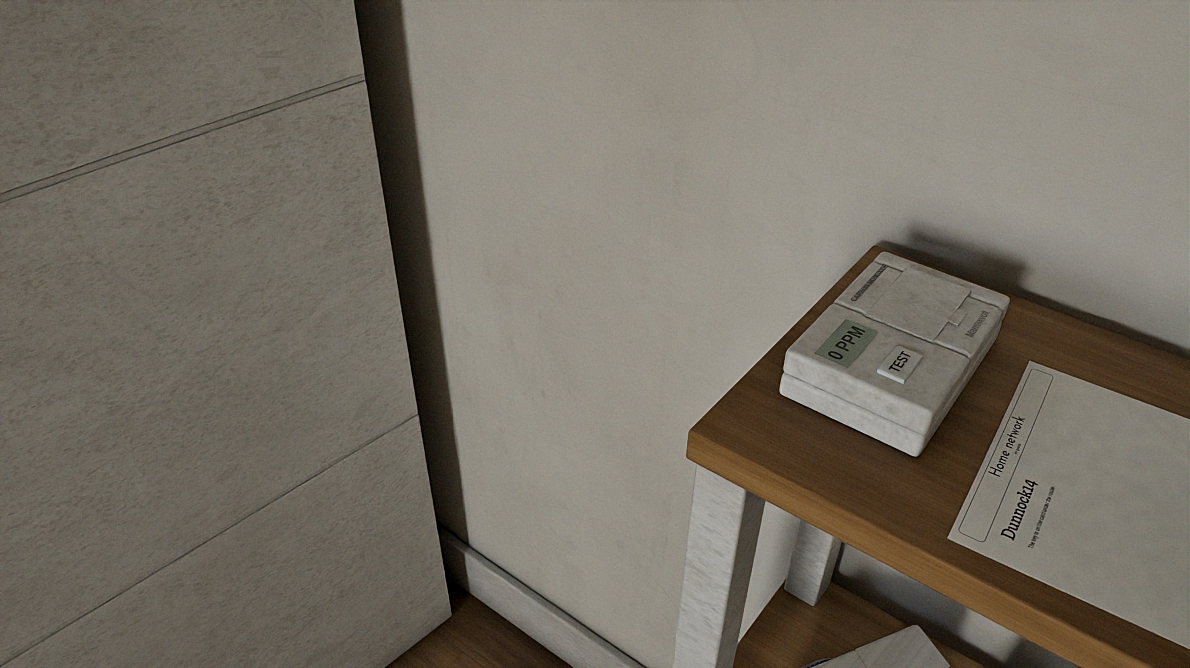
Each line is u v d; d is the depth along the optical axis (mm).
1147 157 451
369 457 956
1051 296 522
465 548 1212
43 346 637
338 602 1026
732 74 587
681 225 683
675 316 737
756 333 689
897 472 401
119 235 644
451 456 1119
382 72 823
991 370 461
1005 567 358
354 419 914
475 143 789
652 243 712
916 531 374
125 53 591
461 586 1271
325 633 1033
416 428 993
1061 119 470
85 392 678
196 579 847
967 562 360
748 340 698
